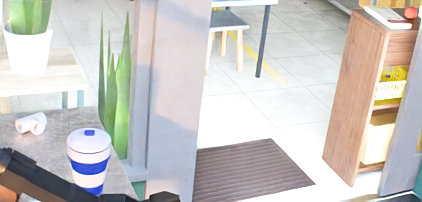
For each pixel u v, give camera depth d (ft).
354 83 8.866
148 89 6.187
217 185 8.721
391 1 14.811
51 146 4.504
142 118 6.301
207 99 11.067
